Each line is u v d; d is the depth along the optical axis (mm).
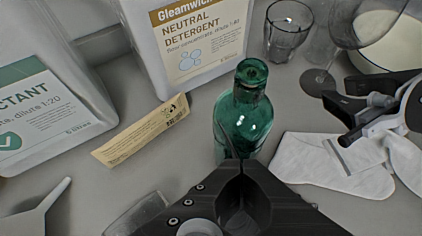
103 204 346
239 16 338
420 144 399
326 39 505
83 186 357
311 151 382
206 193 114
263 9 544
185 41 320
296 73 462
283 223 92
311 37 507
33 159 346
